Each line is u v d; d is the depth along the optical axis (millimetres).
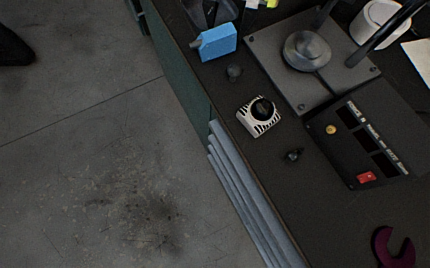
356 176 323
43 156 1169
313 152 379
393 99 302
